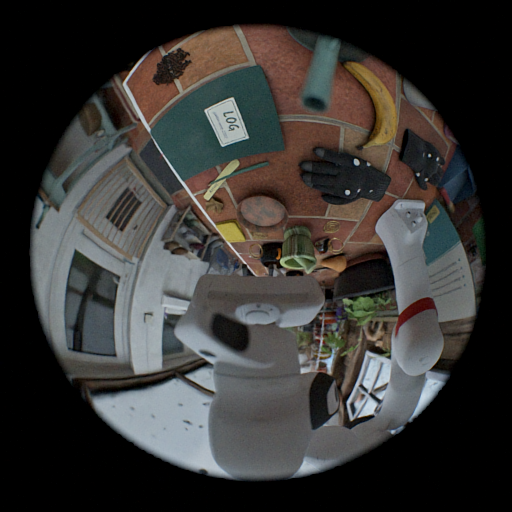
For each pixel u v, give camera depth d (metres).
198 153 0.126
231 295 0.150
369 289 0.269
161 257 0.941
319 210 0.235
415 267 0.071
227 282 0.168
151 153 0.408
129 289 0.576
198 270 1.555
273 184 0.199
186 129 0.079
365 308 0.281
